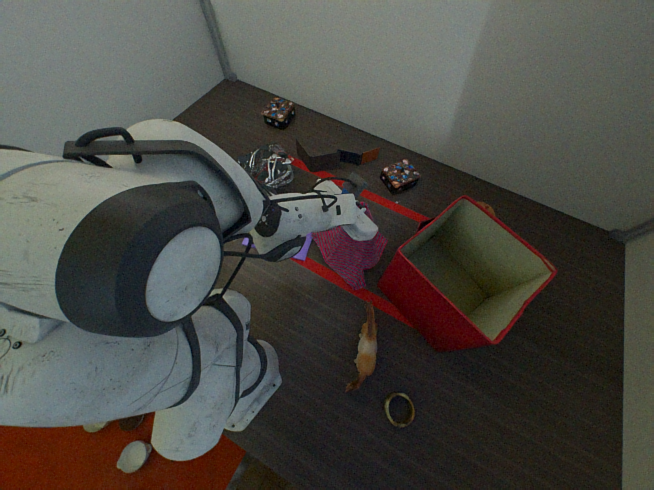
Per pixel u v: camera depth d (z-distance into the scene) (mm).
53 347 177
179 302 167
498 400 728
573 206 993
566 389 748
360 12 831
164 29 980
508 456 671
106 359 197
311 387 722
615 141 773
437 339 718
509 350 789
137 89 990
